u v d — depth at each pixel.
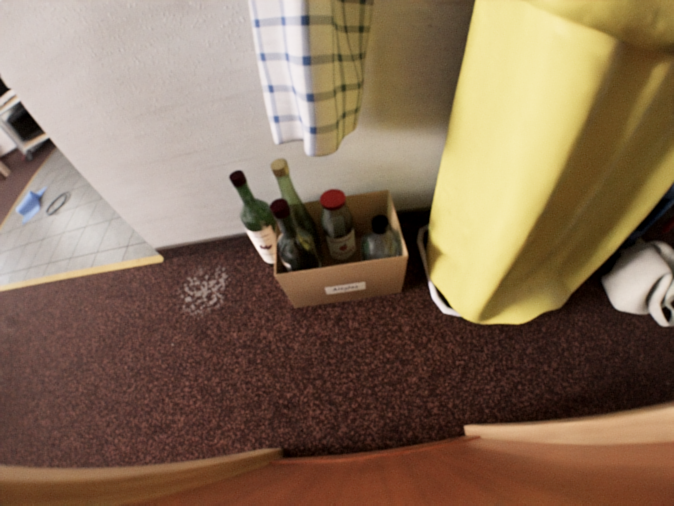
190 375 0.616
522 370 0.554
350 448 0.512
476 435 0.435
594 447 0.162
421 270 0.717
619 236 0.403
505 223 0.338
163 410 0.571
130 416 0.563
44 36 0.260
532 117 0.229
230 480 0.279
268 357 0.630
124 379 0.616
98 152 0.474
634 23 0.122
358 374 0.593
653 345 0.520
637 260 0.545
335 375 0.596
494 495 0.139
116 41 0.314
